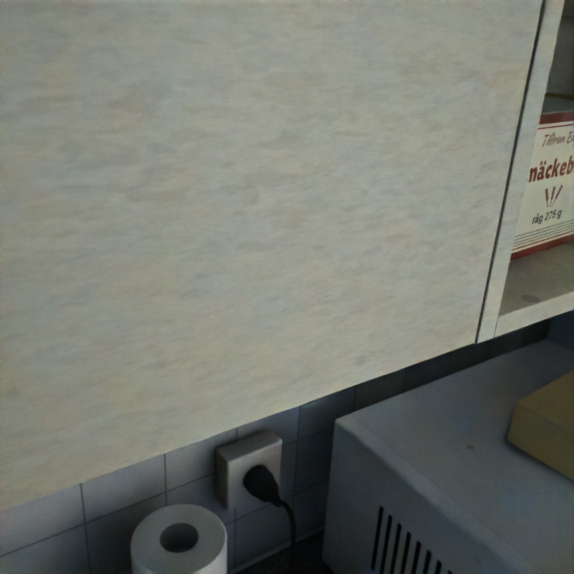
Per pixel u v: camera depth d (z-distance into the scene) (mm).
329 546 880
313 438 885
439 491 690
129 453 297
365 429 788
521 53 350
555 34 360
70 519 695
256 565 908
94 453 286
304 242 310
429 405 845
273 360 329
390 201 334
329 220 314
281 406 345
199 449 768
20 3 203
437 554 684
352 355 363
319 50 274
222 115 259
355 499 801
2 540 655
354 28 280
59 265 243
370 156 314
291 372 340
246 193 280
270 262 303
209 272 285
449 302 398
